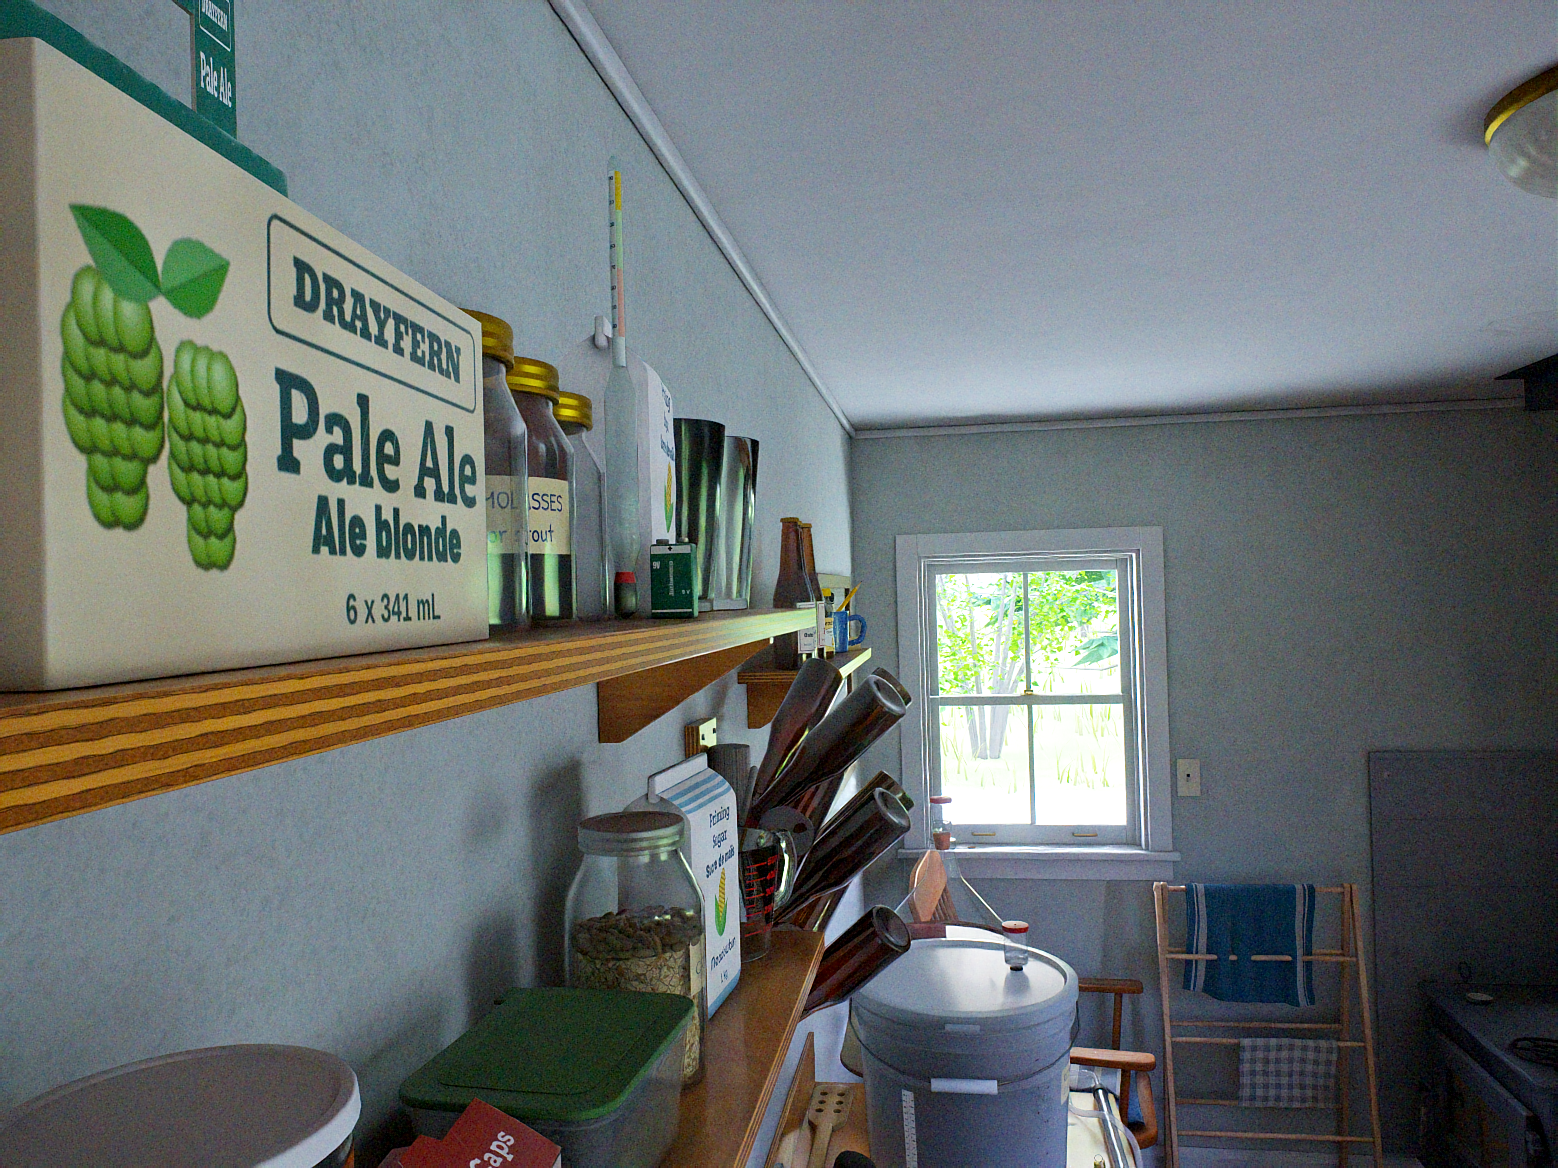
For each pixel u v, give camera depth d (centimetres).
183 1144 30.8
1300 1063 313.0
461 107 75.0
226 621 23.2
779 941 102.5
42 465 18.4
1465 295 206.9
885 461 357.3
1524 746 327.5
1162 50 108.7
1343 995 321.8
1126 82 115.4
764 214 152.5
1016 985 164.9
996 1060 153.8
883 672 356.9
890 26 102.7
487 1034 61.8
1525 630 327.7
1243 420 340.4
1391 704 333.2
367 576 29.5
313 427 27.0
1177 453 343.3
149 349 21.1
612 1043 59.9
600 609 68.4
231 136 35.4
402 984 63.8
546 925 86.0
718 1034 81.2
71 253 19.1
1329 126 128.1
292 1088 34.2
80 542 19.1
